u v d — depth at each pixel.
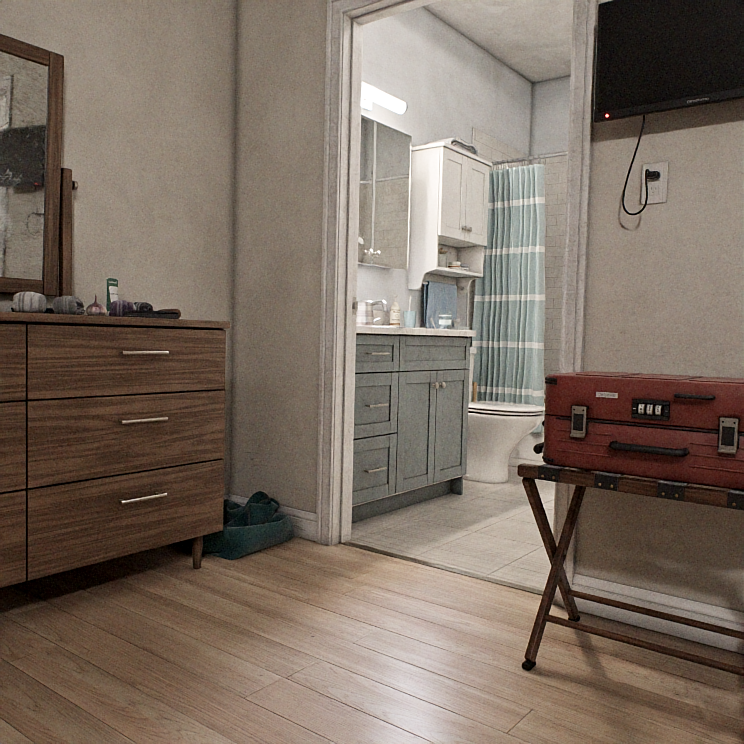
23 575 1.905
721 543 1.910
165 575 2.376
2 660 1.739
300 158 2.815
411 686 1.659
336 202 2.693
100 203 2.563
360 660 1.786
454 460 3.614
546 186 5.224
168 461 2.259
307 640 1.896
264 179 2.942
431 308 4.202
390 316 3.897
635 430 1.603
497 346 4.591
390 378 3.123
